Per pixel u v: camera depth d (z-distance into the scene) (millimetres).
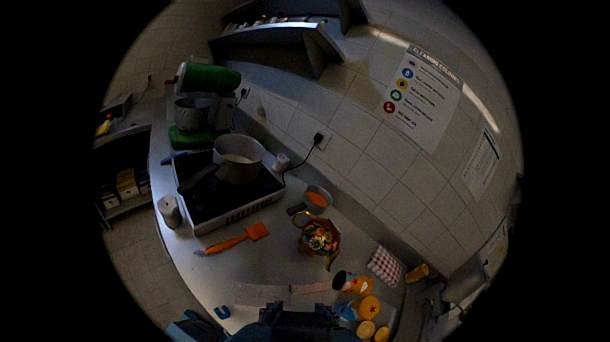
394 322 221
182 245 233
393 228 564
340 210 673
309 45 393
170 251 194
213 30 639
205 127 640
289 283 311
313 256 392
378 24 342
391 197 549
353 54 473
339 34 462
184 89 360
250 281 269
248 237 369
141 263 289
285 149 765
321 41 373
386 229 563
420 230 486
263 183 504
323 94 605
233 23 604
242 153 548
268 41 569
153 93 569
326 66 556
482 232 235
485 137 214
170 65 560
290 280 320
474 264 117
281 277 318
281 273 329
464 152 315
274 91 745
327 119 628
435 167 415
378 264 450
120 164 395
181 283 481
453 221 376
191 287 163
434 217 440
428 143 412
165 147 422
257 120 867
